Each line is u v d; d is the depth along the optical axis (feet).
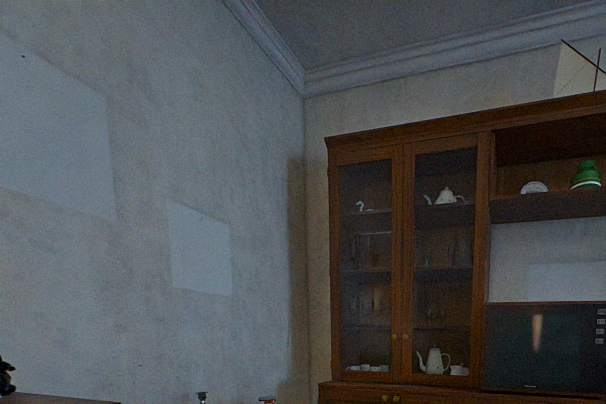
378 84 6.032
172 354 4.189
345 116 6.272
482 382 4.636
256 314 5.549
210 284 4.671
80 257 3.250
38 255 2.961
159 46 3.865
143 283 3.818
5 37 2.711
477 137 4.676
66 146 3.110
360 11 4.994
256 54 5.284
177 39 4.063
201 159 4.448
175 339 4.217
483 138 4.656
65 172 3.111
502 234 5.738
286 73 5.912
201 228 4.496
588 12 4.867
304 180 6.638
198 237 4.459
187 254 4.319
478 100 5.600
